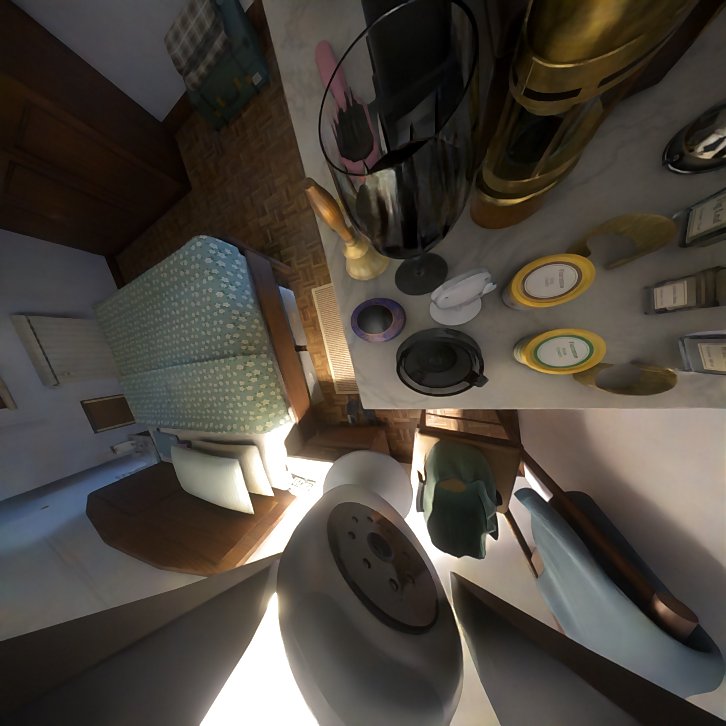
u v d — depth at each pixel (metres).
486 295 0.255
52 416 1.715
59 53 1.006
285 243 1.319
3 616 0.678
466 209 0.243
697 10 0.130
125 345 1.350
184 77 1.145
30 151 1.129
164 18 1.000
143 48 1.082
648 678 0.262
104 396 1.998
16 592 0.756
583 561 0.338
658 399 0.215
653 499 0.352
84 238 1.832
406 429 1.281
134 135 1.237
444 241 0.259
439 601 0.054
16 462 1.542
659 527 0.351
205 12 0.929
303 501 0.998
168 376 1.159
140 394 1.377
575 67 0.099
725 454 0.248
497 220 0.222
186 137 1.442
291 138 1.144
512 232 0.231
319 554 0.051
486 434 1.094
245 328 0.937
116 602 0.674
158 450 1.589
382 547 0.066
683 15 0.087
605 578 0.309
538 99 0.115
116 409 2.030
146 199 1.528
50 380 1.680
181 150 1.488
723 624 0.283
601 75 0.101
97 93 1.112
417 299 0.288
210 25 0.946
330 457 0.939
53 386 1.688
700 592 0.304
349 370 1.342
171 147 1.444
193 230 1.633
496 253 0.241
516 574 0.602
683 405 0.209
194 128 1.396
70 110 1.007
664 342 0.204
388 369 0.331
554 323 0.235
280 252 1.350
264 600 0.051
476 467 0.547
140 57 1.110
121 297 1.216
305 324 1.405
